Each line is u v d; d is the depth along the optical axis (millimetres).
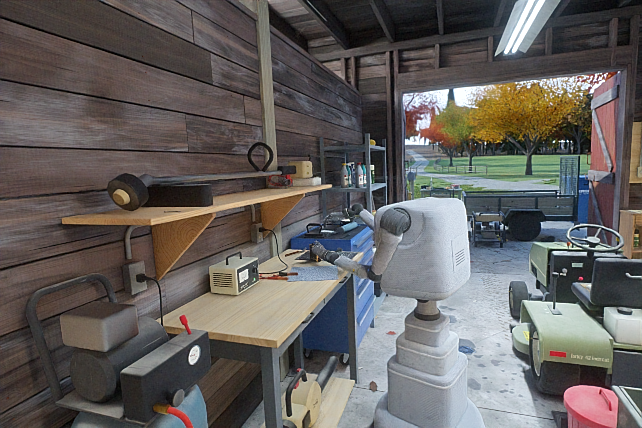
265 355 1329
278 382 1366
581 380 2424
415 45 4598
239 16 2100
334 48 5038
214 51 1875
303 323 1564
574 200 6337
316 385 2014
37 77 1078
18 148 1029
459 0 4099
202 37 1785
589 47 4097
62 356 1146
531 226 6474
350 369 2496
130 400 902
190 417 1037
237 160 2079
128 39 1379
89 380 958
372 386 2454
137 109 1417
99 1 1276
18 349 1030
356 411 2214
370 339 3121
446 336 1866
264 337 1270
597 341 1992
